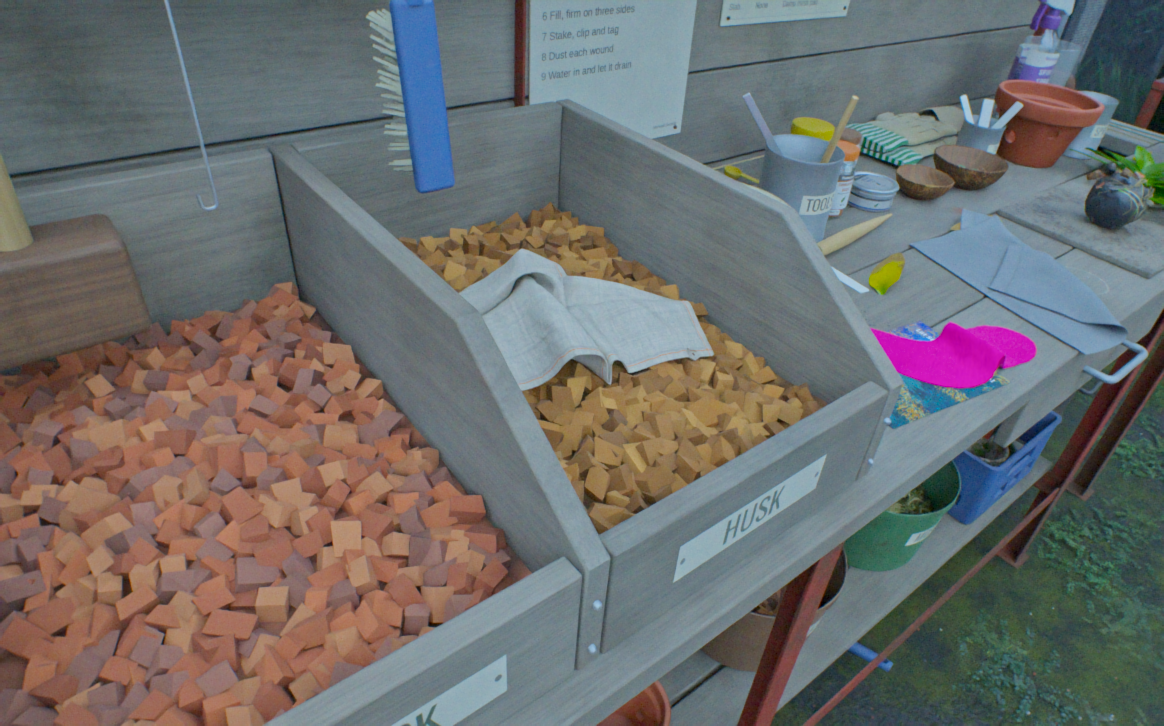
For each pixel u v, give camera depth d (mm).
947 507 1218
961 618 1577
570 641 444
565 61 921
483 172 756
